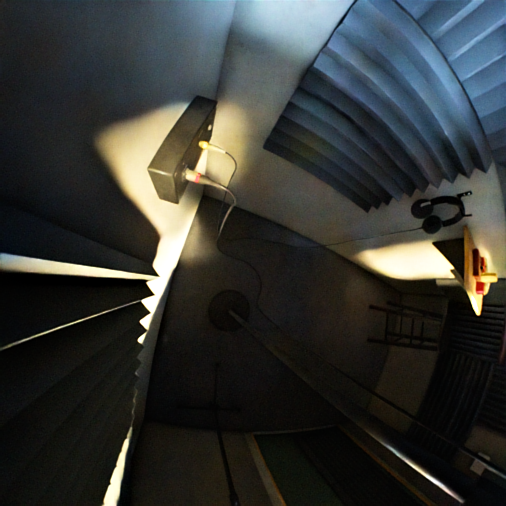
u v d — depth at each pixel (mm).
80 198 121
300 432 1224
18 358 65
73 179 101
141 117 145
